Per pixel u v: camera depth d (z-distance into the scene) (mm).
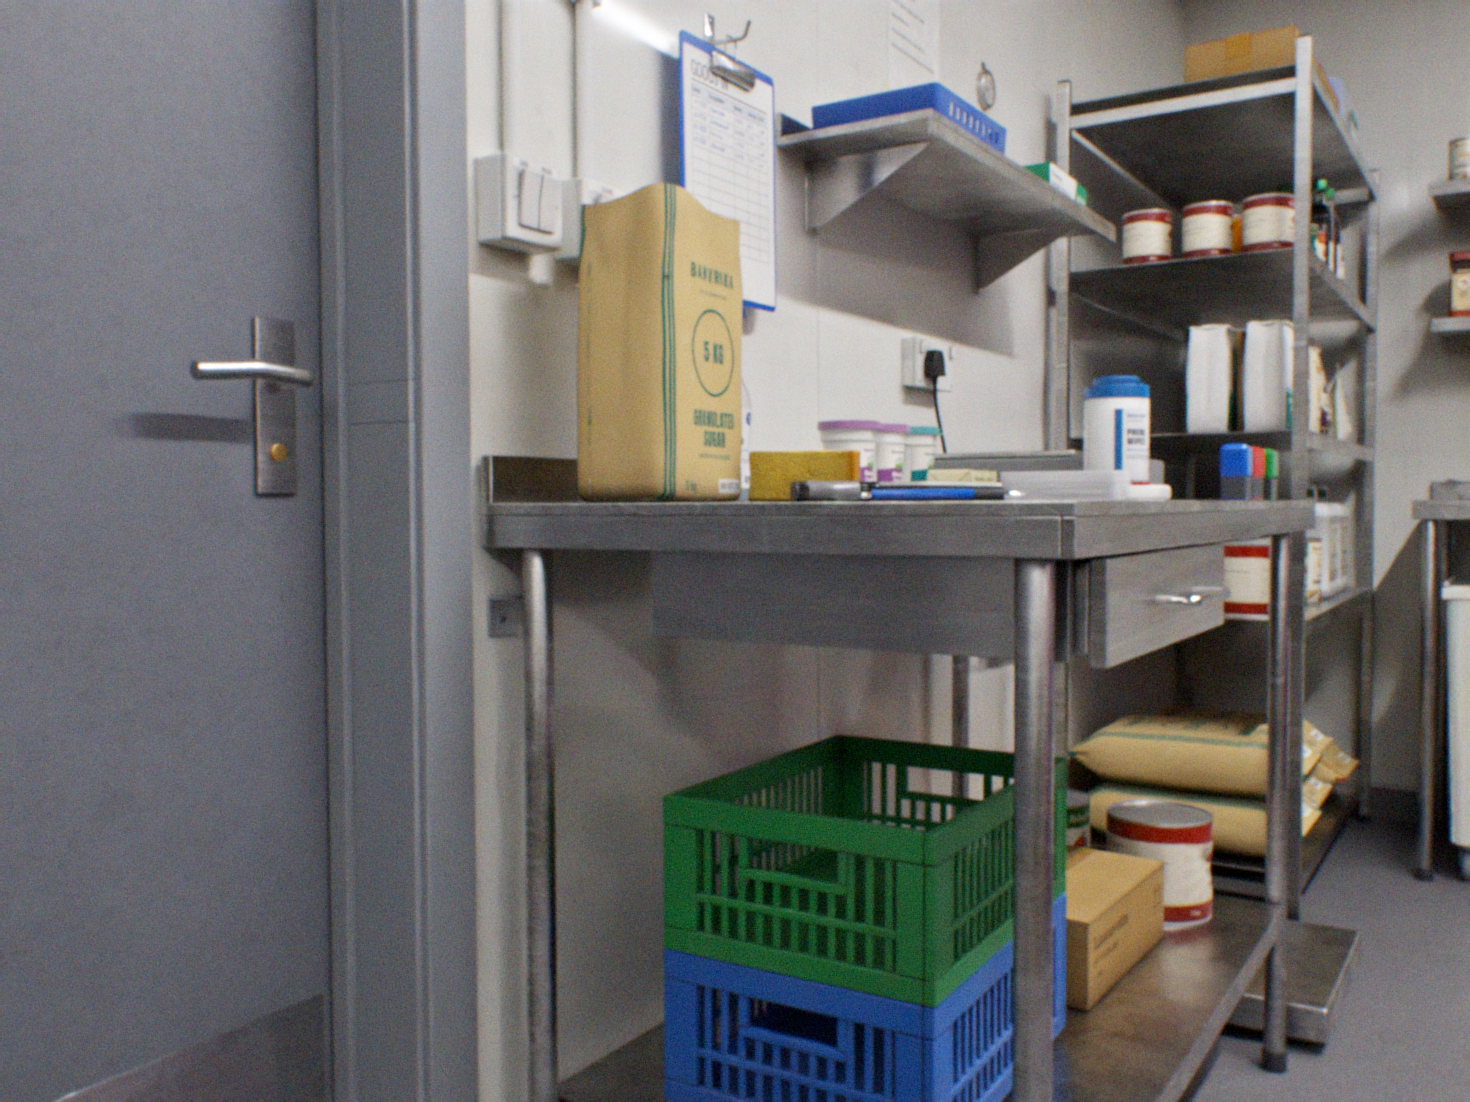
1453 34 3394
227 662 1189
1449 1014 2200
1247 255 2551
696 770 1653
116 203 1089
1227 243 2612
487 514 1293
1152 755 2701
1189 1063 1437
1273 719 1962
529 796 1300
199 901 1168
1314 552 2907
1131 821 1885
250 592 1209
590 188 1382
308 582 1265
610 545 1207
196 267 1155
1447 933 2612
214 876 1181
